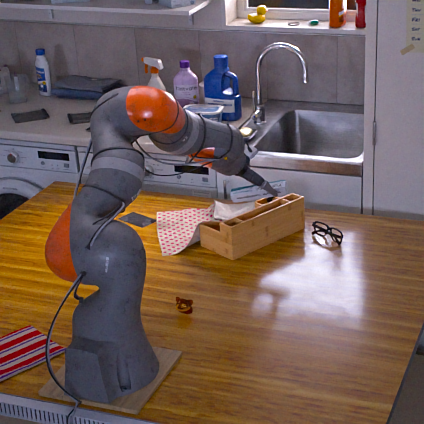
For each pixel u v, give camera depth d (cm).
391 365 246.6
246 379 243.8
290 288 286.1
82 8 397.5
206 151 277.5
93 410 235.4
